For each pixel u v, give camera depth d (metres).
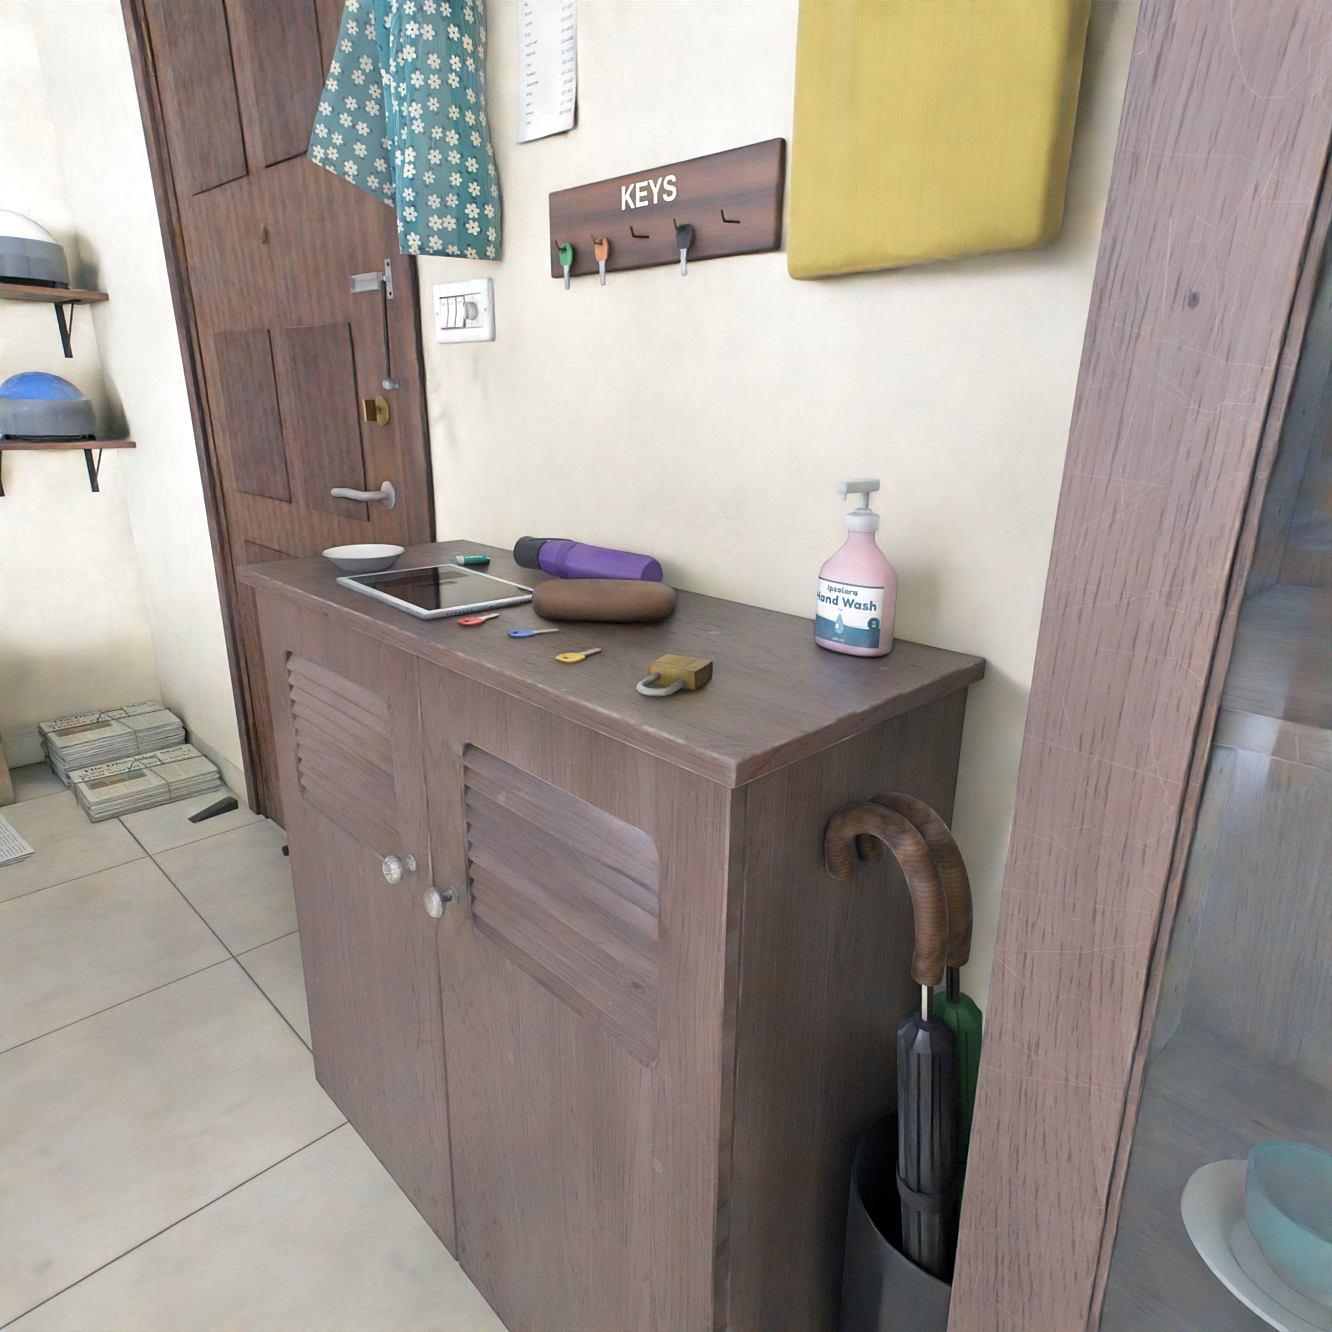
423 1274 1.256
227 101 1.764
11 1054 1.664
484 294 1.288
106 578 2.925
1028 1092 0.470
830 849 0.724
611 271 1.093
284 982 1.851
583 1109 0.873
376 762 1.075
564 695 0.731
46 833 2.460
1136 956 0.414
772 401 0.967
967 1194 0.513
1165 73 0.340
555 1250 0.976
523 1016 0.926
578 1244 0.935
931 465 0.847
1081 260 0.721
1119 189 0.357
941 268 0.803
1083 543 0.393
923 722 0.814
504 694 0.826
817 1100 0.832
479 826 0.919
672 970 0.724
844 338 0.888
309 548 1.950
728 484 1.036
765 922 0.702
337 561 1.181
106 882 2.221
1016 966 0.459
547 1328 1.028
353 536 1.781
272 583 1.152
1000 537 0.813
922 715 0.810
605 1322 0.925
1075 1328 0.480
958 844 0.910
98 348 2.773
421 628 0.926
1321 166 0.314
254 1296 1.230
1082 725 0.409
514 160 1.195
